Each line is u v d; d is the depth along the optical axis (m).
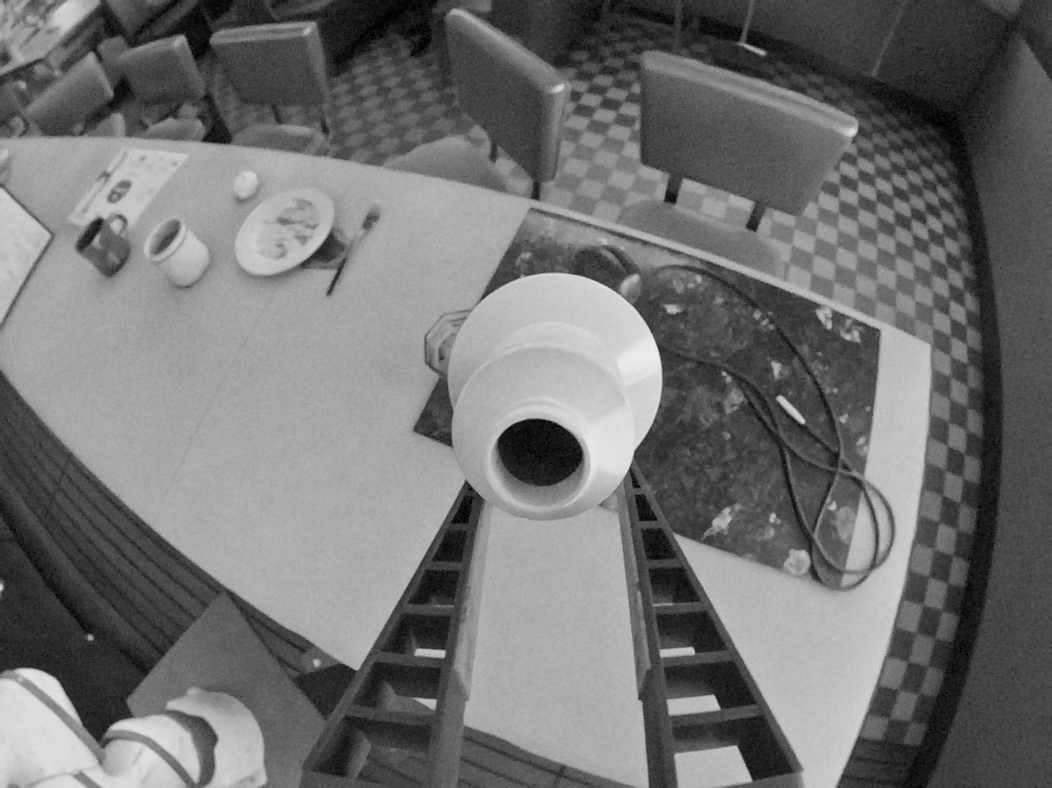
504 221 0.719
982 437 1.452
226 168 0.834
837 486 0.545
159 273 0.745
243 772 0.496
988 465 1.366
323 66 1.106
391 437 0.606
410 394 0.625
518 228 0.708
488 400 0.126
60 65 3.131
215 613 0.629
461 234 0.715
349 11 2.255
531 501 0.118
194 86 1.280
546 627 0.515
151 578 1.442
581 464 0.122
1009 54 1.361
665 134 0.928
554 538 0.551
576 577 0.533
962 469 1.420
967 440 1.457
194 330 0.689
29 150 1.102
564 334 0.160
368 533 0.563
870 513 0.532
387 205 0.749
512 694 0.488
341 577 0.544
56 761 0.236
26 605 1.083
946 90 1.894
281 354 0.660
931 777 0.938
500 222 0.719
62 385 0.676
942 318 1.649
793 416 0.576
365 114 2.245
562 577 0.534
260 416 0.626
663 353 0.623
